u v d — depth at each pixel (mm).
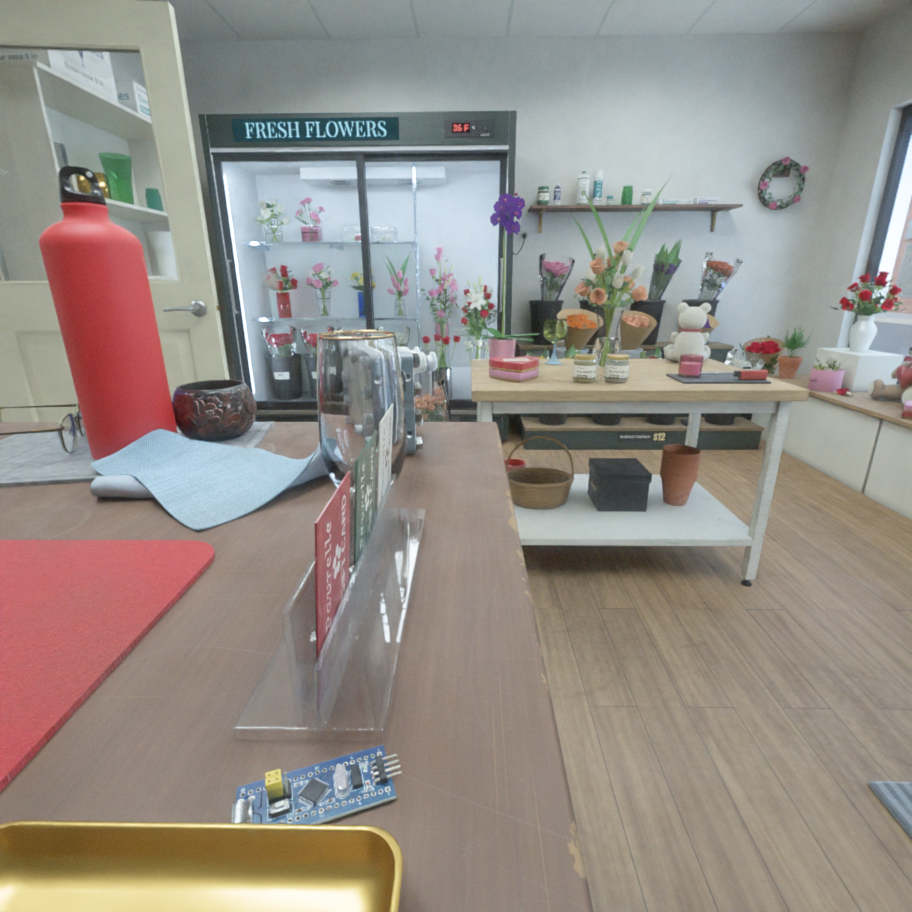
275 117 3048
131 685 232
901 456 2526
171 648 255
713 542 1880
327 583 206
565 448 2124
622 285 2019
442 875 157
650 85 3590
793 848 1041
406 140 3074
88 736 206
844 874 995
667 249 3562
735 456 3389
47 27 1804
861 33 3472
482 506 416
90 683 228
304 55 3570
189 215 2034
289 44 3551
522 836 168
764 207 3823
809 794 1151
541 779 187
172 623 274
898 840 1055
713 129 3668
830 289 3768
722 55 3526
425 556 340
